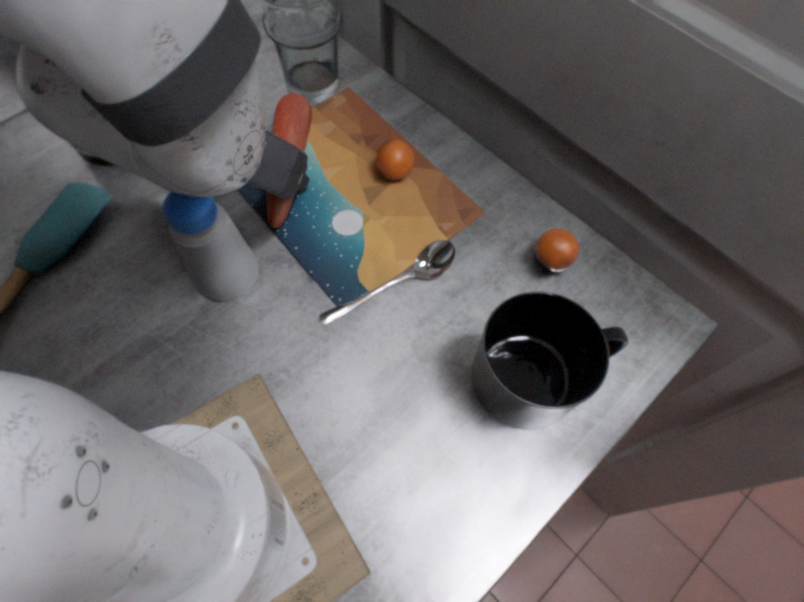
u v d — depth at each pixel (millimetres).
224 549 299
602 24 493
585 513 1219
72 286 483
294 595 358
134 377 444
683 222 557
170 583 252
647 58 479
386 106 591
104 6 171
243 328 465
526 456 417
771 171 453
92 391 438
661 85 484
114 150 263
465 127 758
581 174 640
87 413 174
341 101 588
